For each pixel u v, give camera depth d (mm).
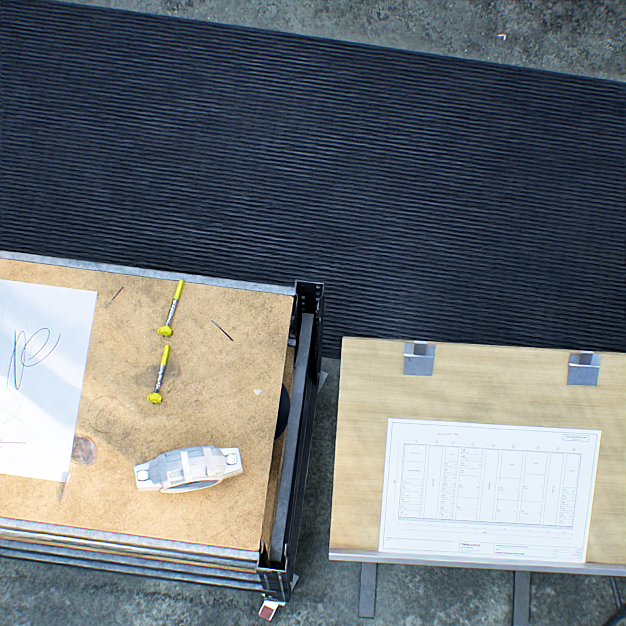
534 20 5039
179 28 5016
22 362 3829
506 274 4865
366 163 4927
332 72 4992
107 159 4924
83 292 3866
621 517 3599
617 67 5008
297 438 3972
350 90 4975
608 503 3588
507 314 4829
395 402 3521
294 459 3949
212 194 4904
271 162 4925
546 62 5010
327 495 4721
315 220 4887
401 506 3602
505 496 3588
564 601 4659
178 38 5020
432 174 4930
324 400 4781
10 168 4917
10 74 4992
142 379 3823
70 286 3869
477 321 4823
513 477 3572
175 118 4954
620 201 4906
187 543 3744
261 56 4997
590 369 3478
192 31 5020
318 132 4946
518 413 3522
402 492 3591
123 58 4994
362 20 5035
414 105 4968
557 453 3550
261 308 3861
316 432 4761
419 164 4926
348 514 3614
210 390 3818
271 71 4988
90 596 4655
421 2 5049
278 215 4889
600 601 4660
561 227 4886
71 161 4933
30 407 3806
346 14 5039
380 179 4917
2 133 4943
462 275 4853
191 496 3765
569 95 4977
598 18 5042
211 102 4970
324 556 4684
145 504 3760
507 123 4957
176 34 5011
